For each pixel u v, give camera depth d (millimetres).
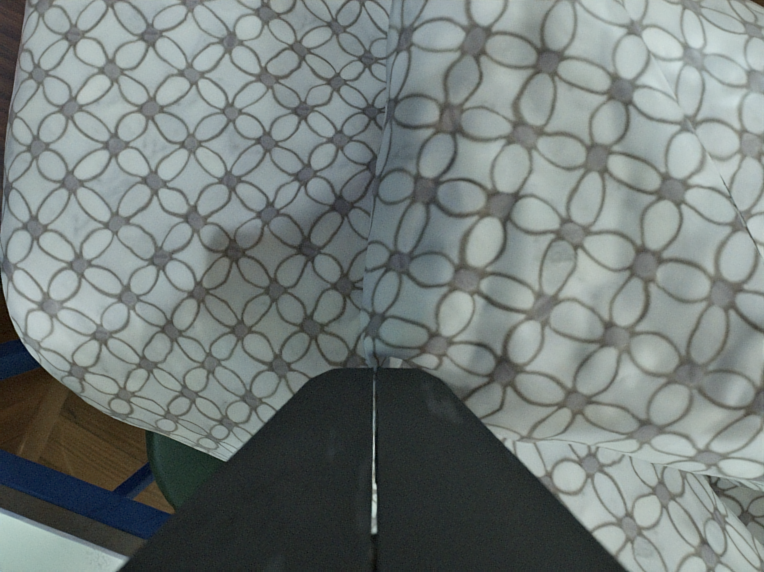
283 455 68
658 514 120
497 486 62
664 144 95
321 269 135
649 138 95
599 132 94
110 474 1032
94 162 137
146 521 245
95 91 139
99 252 138
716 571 117
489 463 67
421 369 107
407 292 97
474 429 76
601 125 95
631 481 123
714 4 109
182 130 141
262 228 138
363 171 137
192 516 56
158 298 141
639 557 112
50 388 945
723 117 98
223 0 147
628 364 92
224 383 145
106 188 137
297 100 148
